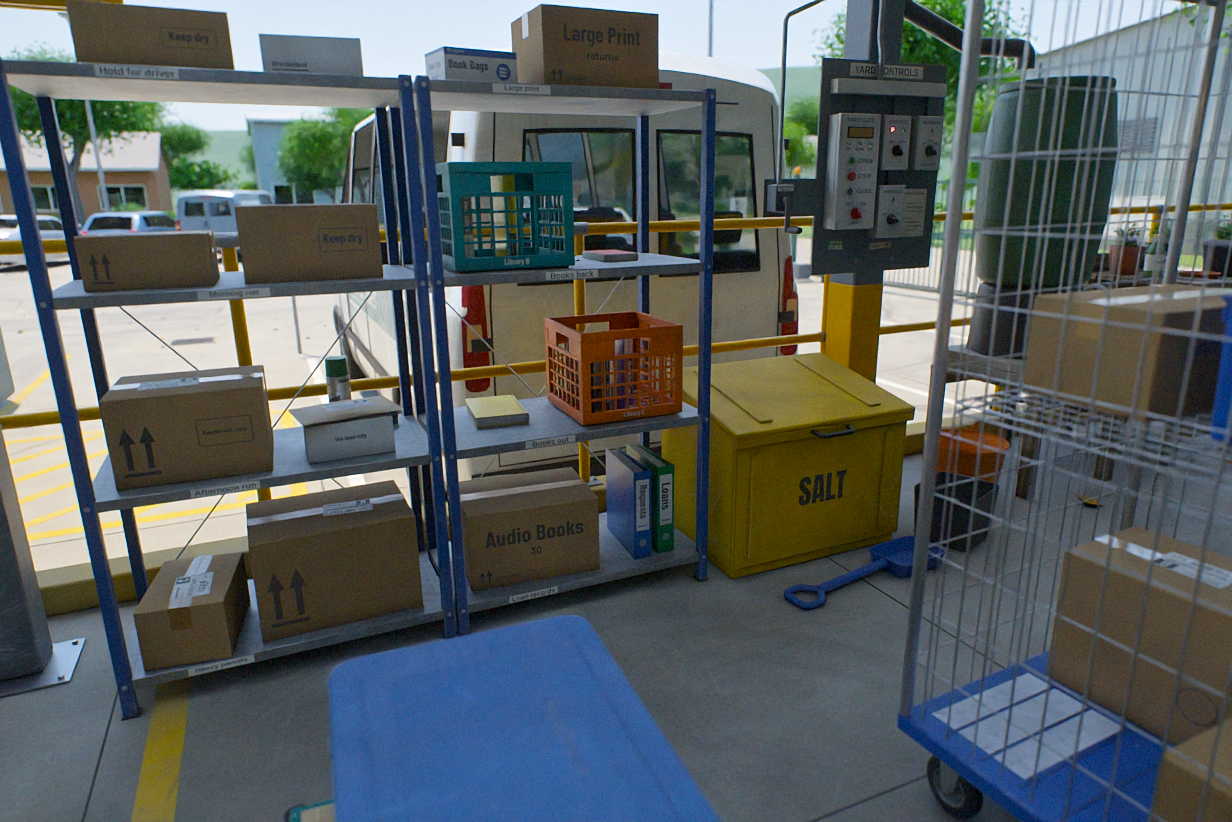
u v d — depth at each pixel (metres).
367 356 6.251
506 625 2.329
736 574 2.580
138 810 1.648
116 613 1.870
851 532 2.736
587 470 3.140
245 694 2.025
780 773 1.726
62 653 2.205
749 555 2.561
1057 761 1.476
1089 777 1.436
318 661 2.163
